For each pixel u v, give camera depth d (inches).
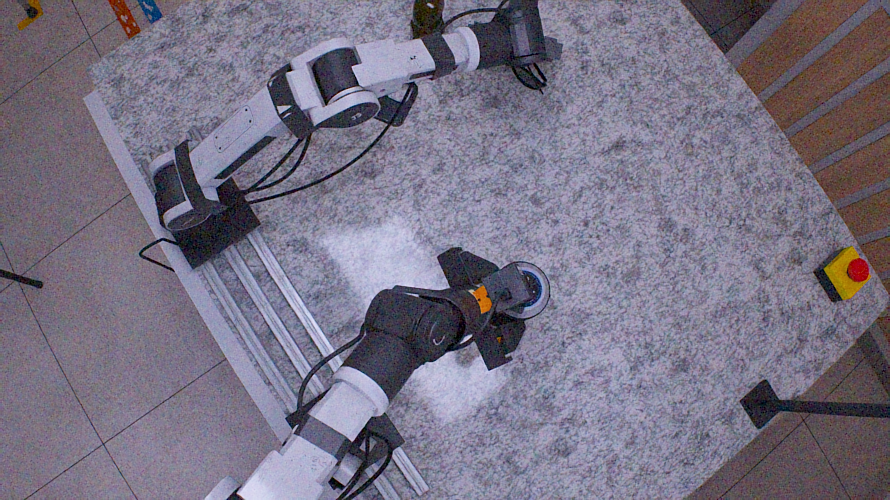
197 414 66.29
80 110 71.82
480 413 36.54
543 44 30.98
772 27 56.05
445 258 29.04
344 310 37.21
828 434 69.36
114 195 70.14
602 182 39.46
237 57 39.76
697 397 37.33
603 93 40.59
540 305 30.33
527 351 37.33
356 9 40.79
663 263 38.73
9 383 65.37
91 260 68.62
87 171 70.49
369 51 27.70
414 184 38.80
